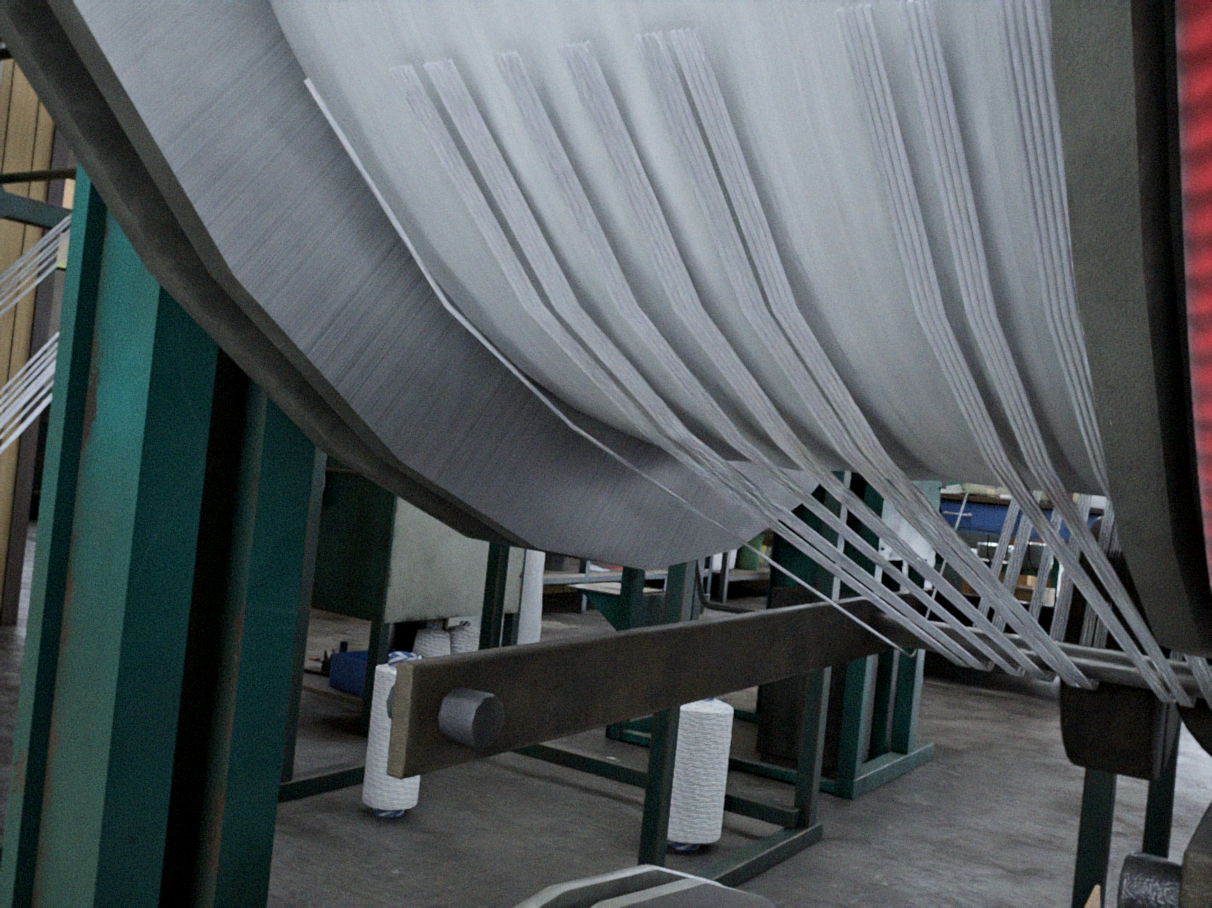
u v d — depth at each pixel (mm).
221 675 285
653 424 260
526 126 180
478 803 2564
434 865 2154
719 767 2376
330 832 2274
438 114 184
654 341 209
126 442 258
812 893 2213
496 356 238
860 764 2939
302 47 193
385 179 207
